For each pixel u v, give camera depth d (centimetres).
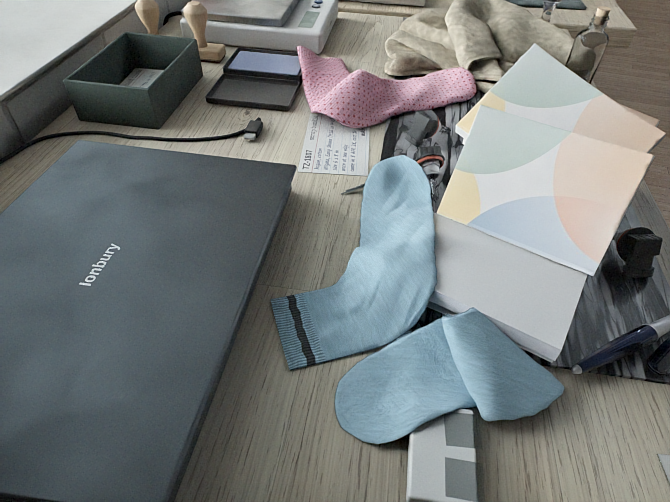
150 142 54.4
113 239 38.0
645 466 29.9
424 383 32.8
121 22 71.8
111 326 32.0
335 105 56.3
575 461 30.0
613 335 36.6
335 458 29.6
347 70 67.7
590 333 36.6
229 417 31.3
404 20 77.0
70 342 31.0
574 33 85.9
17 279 34.7
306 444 30.2
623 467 29.8
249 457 29.5
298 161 52.6
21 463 25.6
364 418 31.2
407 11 88.0
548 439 30.9
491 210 42.1
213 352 30.7
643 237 39.5
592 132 41.9
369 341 35.3
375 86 60.1
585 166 38.7
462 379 33.3
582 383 33.9
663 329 35.6
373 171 48.5
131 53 65.8
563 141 39.4
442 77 65.5
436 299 36.1
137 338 31.3
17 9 67.0
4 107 52.8
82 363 29.9
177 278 35.2
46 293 33.8
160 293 34.1
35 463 25.6
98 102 55.0
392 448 30.1
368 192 47.9
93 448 26.2
